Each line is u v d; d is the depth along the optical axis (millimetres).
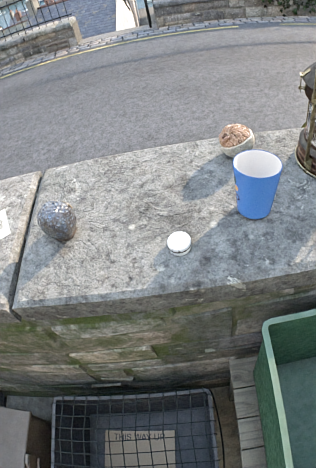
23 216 741
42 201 758
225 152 712
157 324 704
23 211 749
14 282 642
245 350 915
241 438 709
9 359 924
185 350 872
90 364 958
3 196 802
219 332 773
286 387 768
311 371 779
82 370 974
